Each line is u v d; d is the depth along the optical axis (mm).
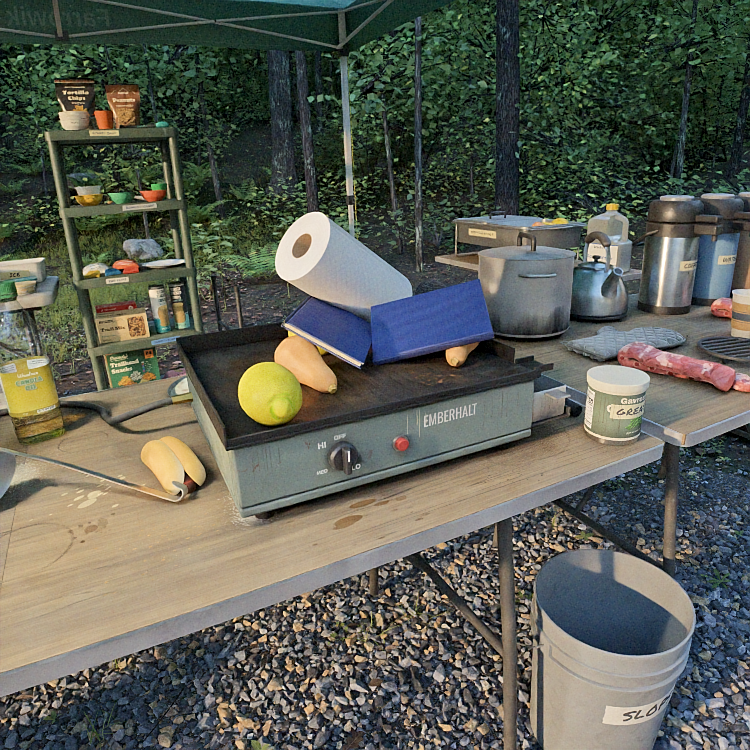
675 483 1135
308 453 683
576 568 1204
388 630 1468
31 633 527
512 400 809
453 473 795
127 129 2364
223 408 736
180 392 1114
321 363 778
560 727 1059
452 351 845
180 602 566
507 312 1342
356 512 712
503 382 784
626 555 1168
